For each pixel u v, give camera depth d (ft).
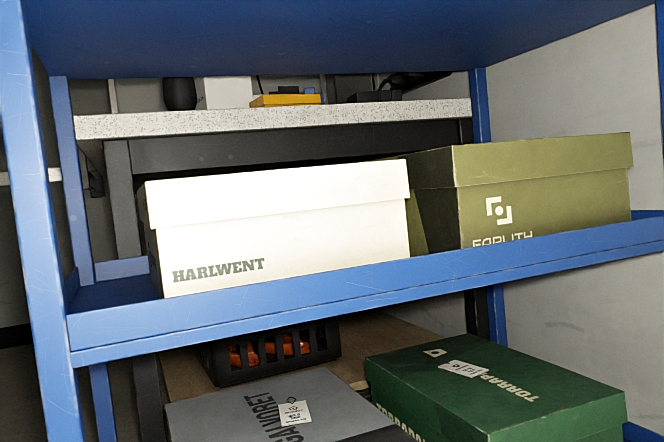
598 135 2.144
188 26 1.972
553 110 3.165
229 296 1.532
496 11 2.185
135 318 1.440
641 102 2.635
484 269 1.856
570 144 2.089
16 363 7.299
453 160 1.893
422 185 2.105
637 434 2.643
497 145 1.960
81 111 8.501
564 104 3.083
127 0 1.662
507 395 2.369
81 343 1.393
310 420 2.308
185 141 3.032
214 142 3.091
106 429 2.627
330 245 1.787
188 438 2.267
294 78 6.065
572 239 1.999
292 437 2.179
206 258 1.638
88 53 2.183
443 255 1.792
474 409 2.265
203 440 2.234
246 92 3.568
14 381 6.509
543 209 2.065
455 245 1.970
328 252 1.785
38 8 1.652
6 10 1.305
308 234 1.757
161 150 2.986
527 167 2.013
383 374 2.863
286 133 3.248
